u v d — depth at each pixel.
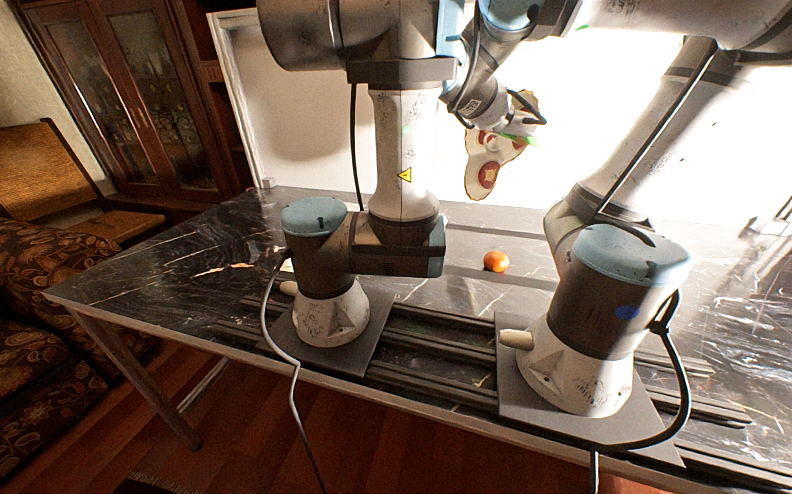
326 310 0.397
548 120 0.763
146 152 1.575
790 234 0.708
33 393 0.925
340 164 1.022
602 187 0.334
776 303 0.507
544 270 0.610
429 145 0.287
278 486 0.912
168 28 1.164
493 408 0.353
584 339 0.297
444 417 0.371
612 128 0.730
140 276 0.632
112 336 0.696
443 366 0.415
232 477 0.936
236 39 0.903
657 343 0.440
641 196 0.319
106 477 0.945
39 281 0.914
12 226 1.120
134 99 1.409
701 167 0.716
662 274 0.236
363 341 0.426
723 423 0.335
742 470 0.282
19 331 0.968
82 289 0.596
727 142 0.677
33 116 1.494
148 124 1.466
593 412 0.318
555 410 0.331
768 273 0.581
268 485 0.915
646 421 0.318
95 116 1.572
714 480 0.292
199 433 1.056
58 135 1.528
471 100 0.356
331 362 0.396
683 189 0.751
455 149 0.874
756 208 0.726
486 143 0.605
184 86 1.284
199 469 0.958
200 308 0.536
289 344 0.425
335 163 1.026
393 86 0.243
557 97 0.731
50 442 1.043
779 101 0.617
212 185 1.821
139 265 0.670
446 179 0.932
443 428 1.048
